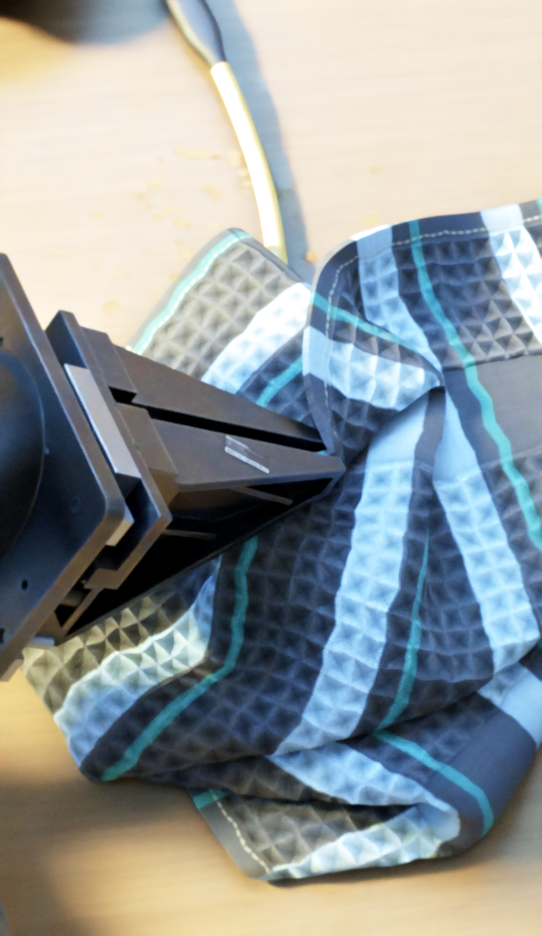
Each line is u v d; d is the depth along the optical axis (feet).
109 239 2.299
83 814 2.057
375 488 2.067
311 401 2.041
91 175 2.330
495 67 2.394
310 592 2.001
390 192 2.328
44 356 1.803
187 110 2.364
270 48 2.398
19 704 2.098
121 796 2.064
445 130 2.360
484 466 2.123
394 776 1.992
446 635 2.039
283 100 2.371
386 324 2.207
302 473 1.964
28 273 2.282
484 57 2.399
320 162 2.341
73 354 1.853
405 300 2.217
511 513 2.101
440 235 2.241
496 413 2.151
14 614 1.763
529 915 2.026
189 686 2.018
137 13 2.413
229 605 2.036
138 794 2.065
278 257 2.220
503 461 2.126
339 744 2.027
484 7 2.425
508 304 2.253
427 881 2.038
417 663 1.998
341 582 1.997
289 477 1.952
